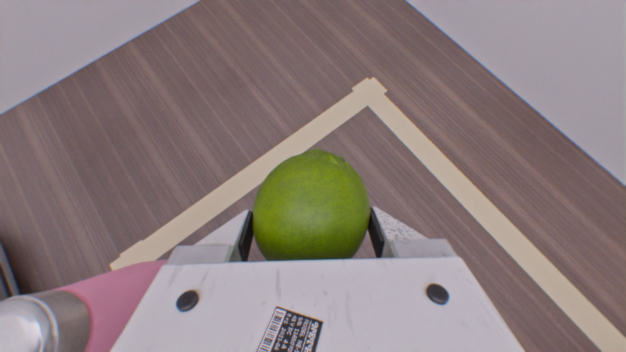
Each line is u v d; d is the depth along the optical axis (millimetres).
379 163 298
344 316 65
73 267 276
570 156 293
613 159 275
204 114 323
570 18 234
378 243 113
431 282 73
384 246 110
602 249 264
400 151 301
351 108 319
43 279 273
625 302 250
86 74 347
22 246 284
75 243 283
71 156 313
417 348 58
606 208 275
